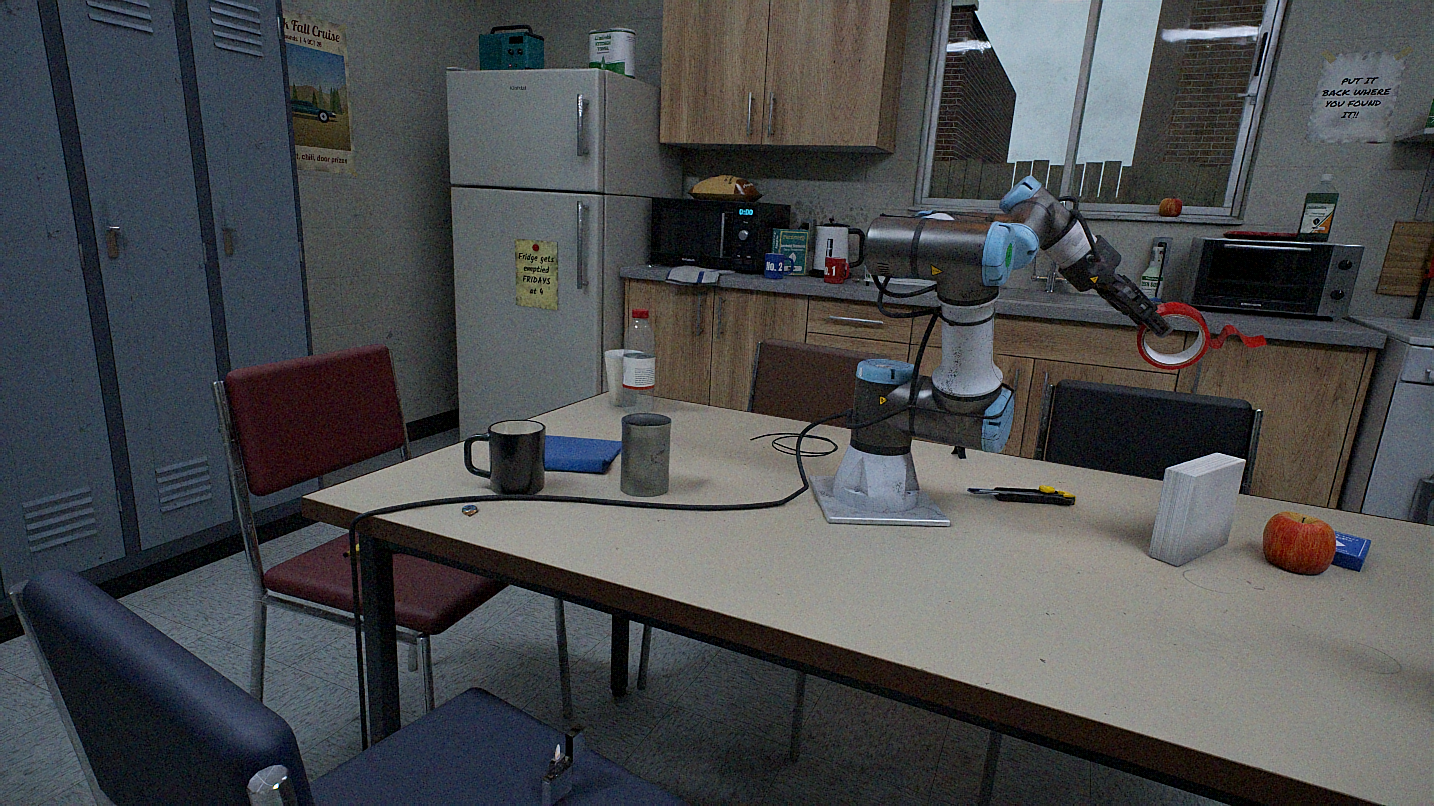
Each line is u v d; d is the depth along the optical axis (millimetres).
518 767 964
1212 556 1043
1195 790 708
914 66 3148
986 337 968
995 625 832
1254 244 2503
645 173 3315
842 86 2969
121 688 555
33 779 1549
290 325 2537
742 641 818
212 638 2034
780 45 3036
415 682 1888
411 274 3545
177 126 2152
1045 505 1196
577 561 925
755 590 878
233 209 2319
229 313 2352
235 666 1921
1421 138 2473
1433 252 2568
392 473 1182
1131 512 1187
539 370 3301
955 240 906
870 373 1087
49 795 1511
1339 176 2668
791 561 956
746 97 3134
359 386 1618
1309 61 2641
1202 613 886
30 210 1891
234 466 1388
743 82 3127
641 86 3189
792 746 1677
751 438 1461
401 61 3335
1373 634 864
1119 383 2541
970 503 1186
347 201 3190
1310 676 774
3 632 1979
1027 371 2650
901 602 869
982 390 995
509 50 3146
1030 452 2700
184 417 2278
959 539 1050
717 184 3314
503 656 2010
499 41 3183
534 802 911
